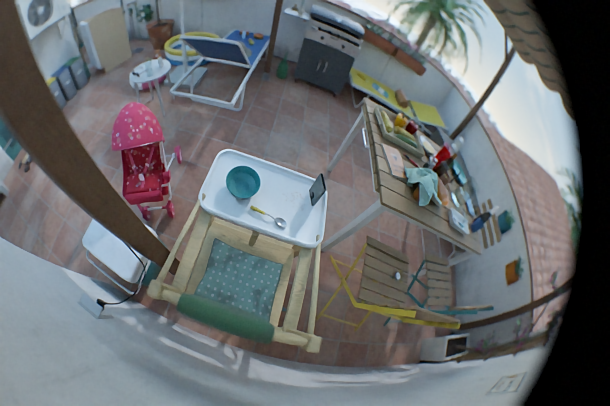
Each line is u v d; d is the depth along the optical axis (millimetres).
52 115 159
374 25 1589
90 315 430
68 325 283
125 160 1007
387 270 838
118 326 498
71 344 228
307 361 976
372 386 512
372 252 882
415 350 944
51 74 1586
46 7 839
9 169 1316
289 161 1689
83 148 235
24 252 404
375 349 994
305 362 973
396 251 892
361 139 1979
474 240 653
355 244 1384
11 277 219
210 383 405
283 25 2227
